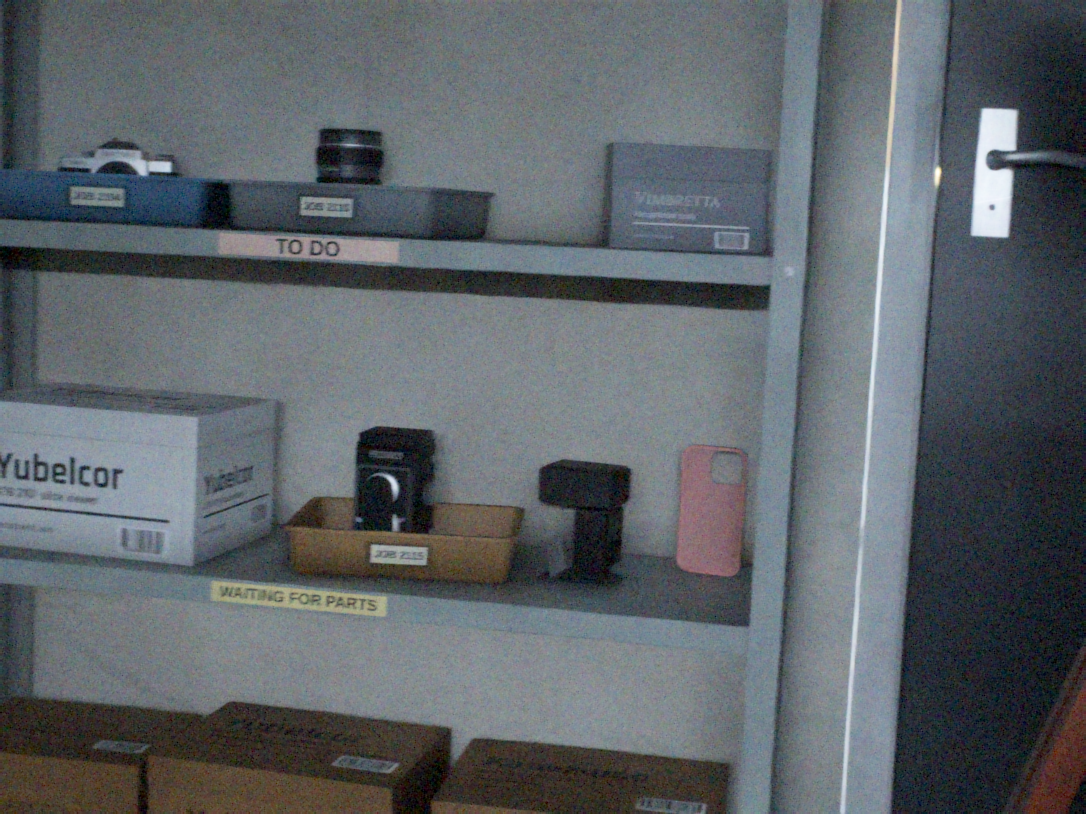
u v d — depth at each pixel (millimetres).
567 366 1942
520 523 1816
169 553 1769
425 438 1838
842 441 1887
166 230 1685
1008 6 1814
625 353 1926
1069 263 1831
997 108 1824
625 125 1897
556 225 1926
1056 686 1884
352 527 1923
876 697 1912
